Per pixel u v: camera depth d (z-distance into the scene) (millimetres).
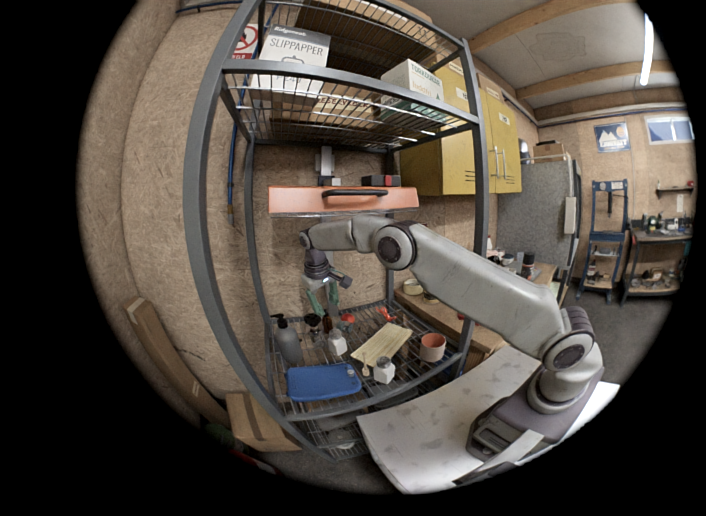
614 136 1197
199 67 449
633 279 614
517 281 174
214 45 469
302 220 716
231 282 537
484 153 471
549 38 900
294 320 636
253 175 621
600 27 397
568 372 73
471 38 1231
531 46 1101
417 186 835
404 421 201
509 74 1654
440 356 429
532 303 145
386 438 144
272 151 661
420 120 527
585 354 67
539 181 1138
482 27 1069
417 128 588
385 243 251
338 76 276
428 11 1001
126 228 234
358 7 375
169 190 415
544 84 1576
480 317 179
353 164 836
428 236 240
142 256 283
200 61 445
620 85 831
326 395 270
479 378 313
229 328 176
